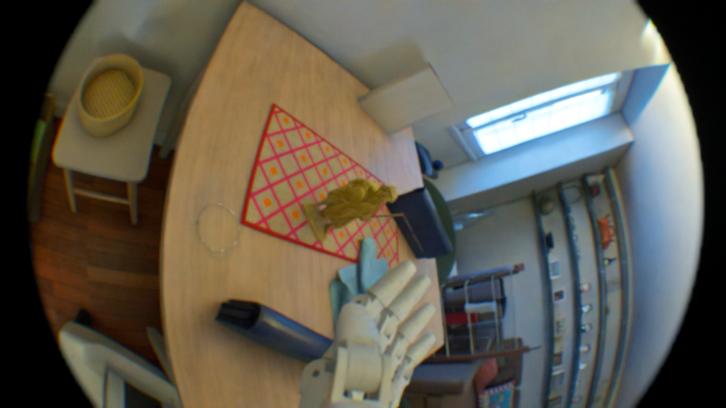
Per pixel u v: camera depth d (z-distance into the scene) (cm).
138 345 49.9
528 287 230.6
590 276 185.4
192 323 20.7
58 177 32.0
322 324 36.0
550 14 41.3
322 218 41.4
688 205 37.4
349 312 7.9
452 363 155.1
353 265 45.6
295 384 28.1
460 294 167.8
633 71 71.8
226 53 32.6
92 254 44.9
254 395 22.7
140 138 40.2
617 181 176.3
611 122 131.0
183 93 59.9
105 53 28.0
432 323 66.5
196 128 27.0
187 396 15.9
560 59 58.6
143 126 41.0
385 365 5.5
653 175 90.5
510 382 184.0
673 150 50.8
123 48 31.8
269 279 31.2
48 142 21.9
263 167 34.9
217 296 24.5
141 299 58.8
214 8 37.0
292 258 35.4
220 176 29.0
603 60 50.9
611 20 29.8
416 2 45.9
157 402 26.6
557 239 219.8
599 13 30.6
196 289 22.6
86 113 22.2
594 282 180.4
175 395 36.0
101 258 48.3
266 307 19.5
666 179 68.8
